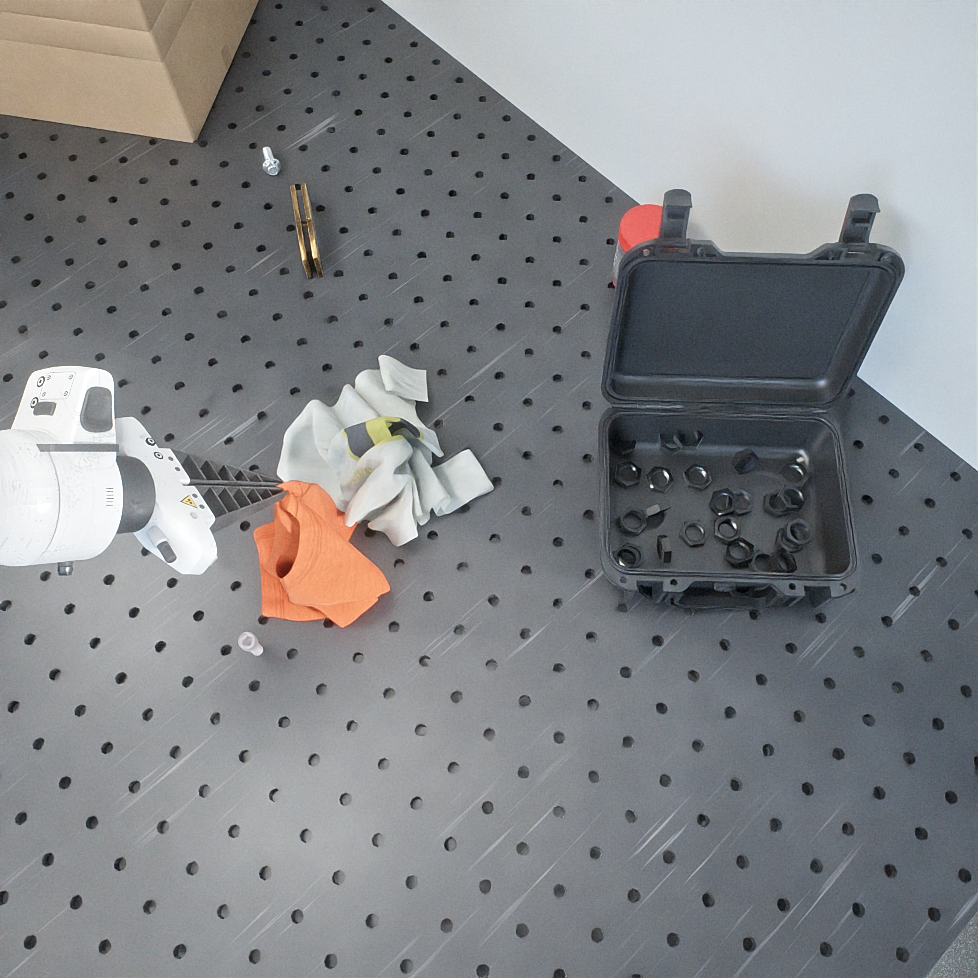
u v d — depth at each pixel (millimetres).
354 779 865
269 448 1016
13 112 1223
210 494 674
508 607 937
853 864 832
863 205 783
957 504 984
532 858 835
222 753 876
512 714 891
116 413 1035
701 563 952
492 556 960
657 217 1032
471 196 1169
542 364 1061
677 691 900
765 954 802
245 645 874
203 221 1153
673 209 798
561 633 925
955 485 994
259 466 1006
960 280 851
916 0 709
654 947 804
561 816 862
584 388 1047
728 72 905
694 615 933
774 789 860
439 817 851
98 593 944
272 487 739
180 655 916
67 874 831
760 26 839
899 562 956
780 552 940
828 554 939
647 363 945
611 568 882
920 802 855
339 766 870
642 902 819
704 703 895
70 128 1221
